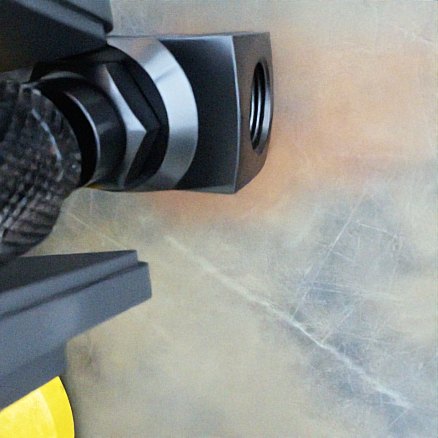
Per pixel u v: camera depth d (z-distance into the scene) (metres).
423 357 0.110
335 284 0.109
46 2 0.053
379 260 0.103
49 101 0.054
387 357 0.113
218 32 0.095
